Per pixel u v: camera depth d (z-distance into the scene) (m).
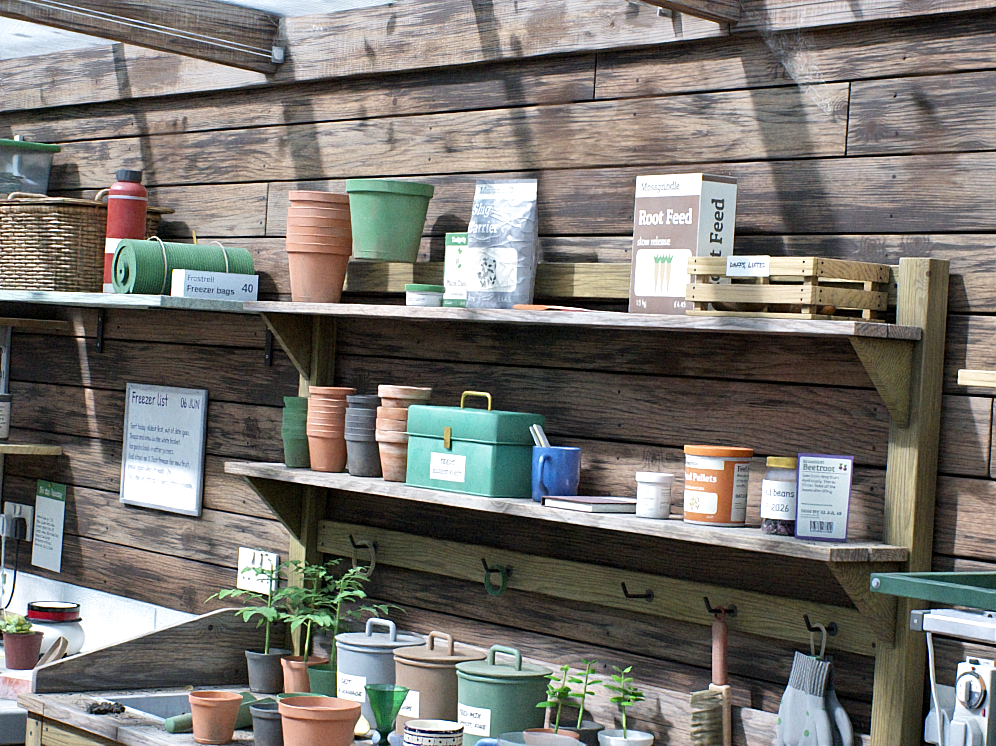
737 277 3.623
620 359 3.996
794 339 3.664
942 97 3.444
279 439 4.849
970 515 3.365
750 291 3.459
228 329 5.033
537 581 4.090
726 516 3.570
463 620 4.319
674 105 3.915
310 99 4.812
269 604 4.545
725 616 3.670
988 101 3.374
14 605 5.789
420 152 4.493
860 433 3.543
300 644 4.644
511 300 4.034
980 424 3.357
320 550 4.641
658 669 3.885
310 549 4.649
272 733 3.816
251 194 4.980
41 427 5.714
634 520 3.609
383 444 4.244
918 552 3.379
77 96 5.573
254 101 4.988
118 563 5.376
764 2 3.708
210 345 5.205
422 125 4.492
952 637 3.419
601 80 4.070
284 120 4.887
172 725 3.999
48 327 5.554
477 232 4.097
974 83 3.396
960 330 3.395
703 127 3.855
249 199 4.986
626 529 3.622
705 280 3.561
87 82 5.535
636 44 3.955
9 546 5.826
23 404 5.797
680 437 3.865
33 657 5.016
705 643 3.796
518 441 3.984
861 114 3.572
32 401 5.759
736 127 3.792
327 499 4.698
